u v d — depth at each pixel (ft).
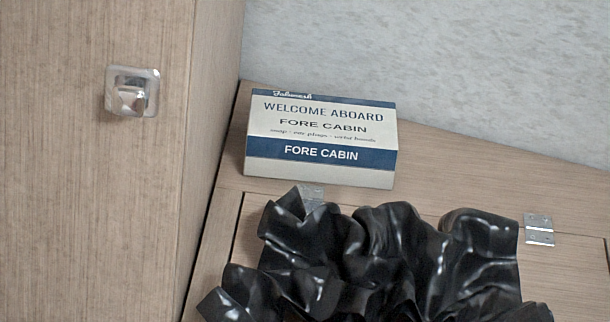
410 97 5.222
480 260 4.307
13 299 3.920
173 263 3.827
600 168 5.101
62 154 3.684
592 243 4.666
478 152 5.100
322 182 4.807
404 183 4.867
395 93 5.234
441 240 4.231
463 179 4.929
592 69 4.946
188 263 4.218
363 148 4.739
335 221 4.295
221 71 4.530
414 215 4.313
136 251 3.812
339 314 4.138
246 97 5.273
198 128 3.976
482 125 5.177
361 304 4.052
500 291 4.259
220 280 4.284
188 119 3.669
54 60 3.555
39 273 3.871
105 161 3.685
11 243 3.830
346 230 4.286
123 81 3.621
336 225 4.297
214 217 4.571
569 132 5.079
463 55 5.080
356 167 4.775
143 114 3.604
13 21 3.511
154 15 3.475
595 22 4.867
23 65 3.568
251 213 4.612
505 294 4.266
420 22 5.077
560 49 4.951
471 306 4.143
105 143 3.659
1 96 3.616
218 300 4.035
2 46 3.547
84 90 3.589
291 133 4.758
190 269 4.317
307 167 4.780
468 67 5.094
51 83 3.587
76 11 3.485
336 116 4.888
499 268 4.281
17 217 3.789
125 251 3.815
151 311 3.904
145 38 3.507
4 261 3.861
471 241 4.348
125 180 3.708
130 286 3.869
